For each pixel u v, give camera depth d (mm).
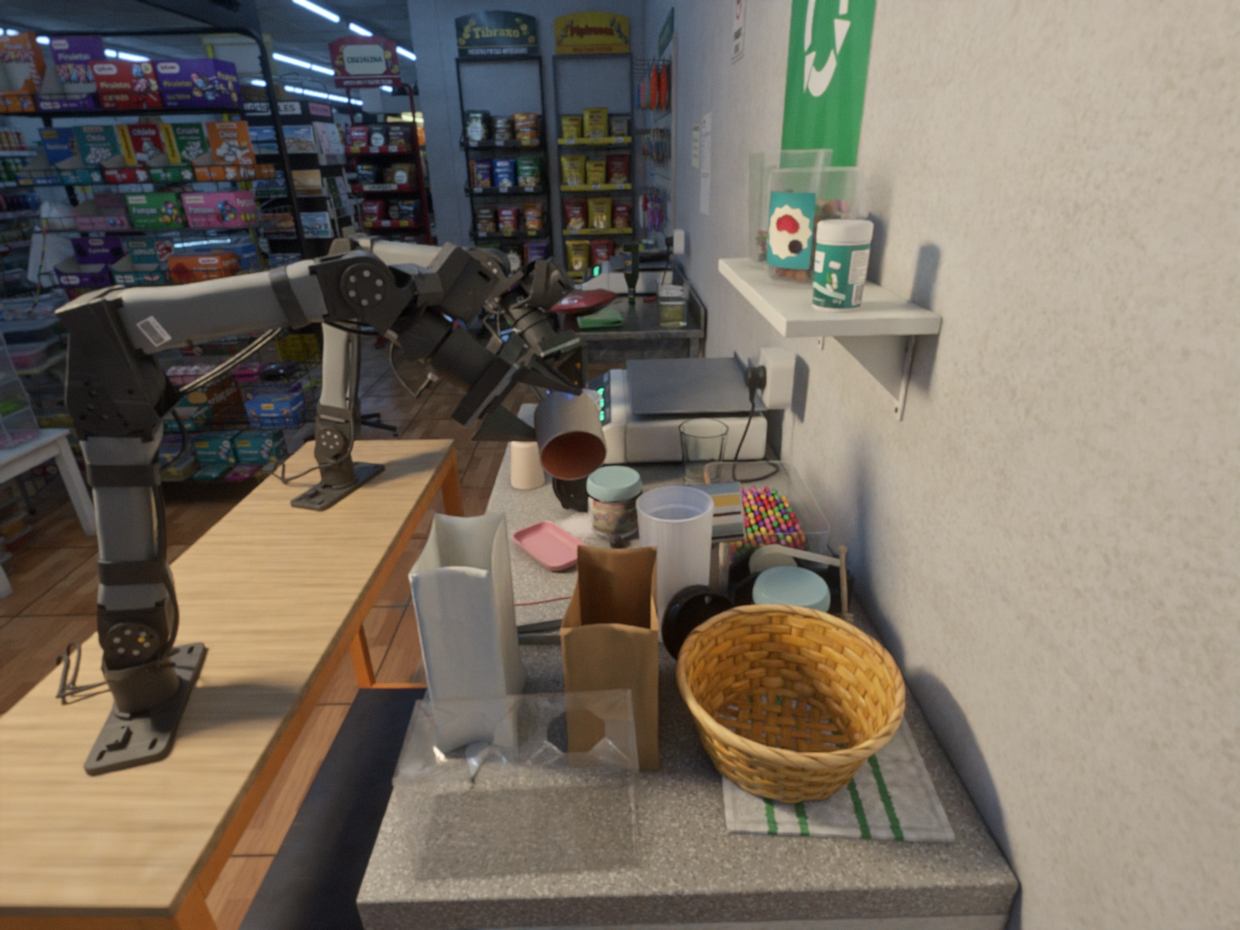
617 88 5217
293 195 2800
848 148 896
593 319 2268
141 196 2502
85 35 2557
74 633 2216
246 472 3037
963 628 634
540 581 955
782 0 1207
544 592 931
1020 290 533
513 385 717
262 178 2611
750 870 565
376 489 1269
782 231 789
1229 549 357
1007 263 549
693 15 2374
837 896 553
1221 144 356
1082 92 458
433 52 5102
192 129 2533
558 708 735
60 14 5702
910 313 669
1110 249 436
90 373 597
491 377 720
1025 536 535
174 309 616
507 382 716
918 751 667
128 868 596
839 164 932
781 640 735
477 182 5297
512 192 5252
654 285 2781
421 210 5328
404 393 4401
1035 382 517
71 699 787
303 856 1220
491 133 5288
